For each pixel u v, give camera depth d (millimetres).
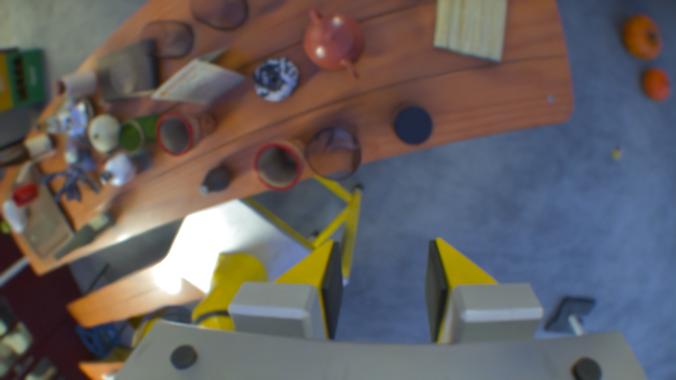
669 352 1248
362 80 441
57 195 647
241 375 51
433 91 419
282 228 733
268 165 488
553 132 938
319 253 92
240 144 557
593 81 743
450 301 63
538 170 1050
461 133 444
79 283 2566
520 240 1252
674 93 539
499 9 301
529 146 1011
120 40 470
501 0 292
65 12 1061
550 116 372
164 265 1270
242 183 605
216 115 533
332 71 444
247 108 513
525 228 1212
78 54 1218
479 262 1383
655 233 925
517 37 323
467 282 67
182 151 476
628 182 886
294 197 1450
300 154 448
